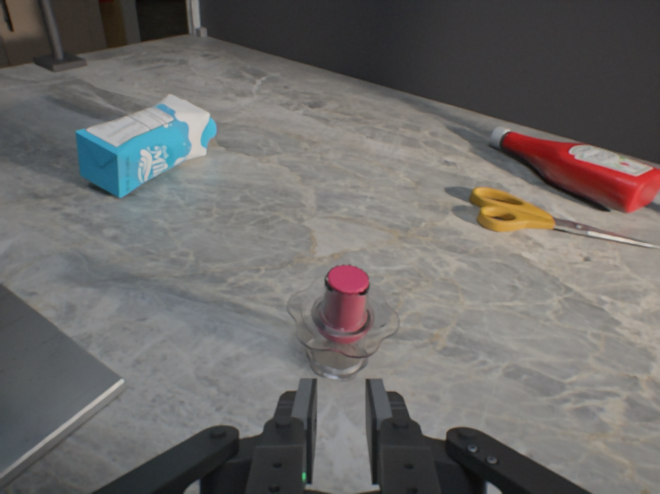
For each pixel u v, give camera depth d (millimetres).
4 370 284
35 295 350
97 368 291
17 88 682
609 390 324
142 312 346
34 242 400
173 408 284
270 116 678
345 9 812
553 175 556
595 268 440
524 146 601
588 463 278
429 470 102
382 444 123
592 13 619
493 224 472
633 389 326
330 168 561
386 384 312
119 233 421
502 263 434
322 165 565
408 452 110
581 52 646
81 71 766
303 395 159
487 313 377
